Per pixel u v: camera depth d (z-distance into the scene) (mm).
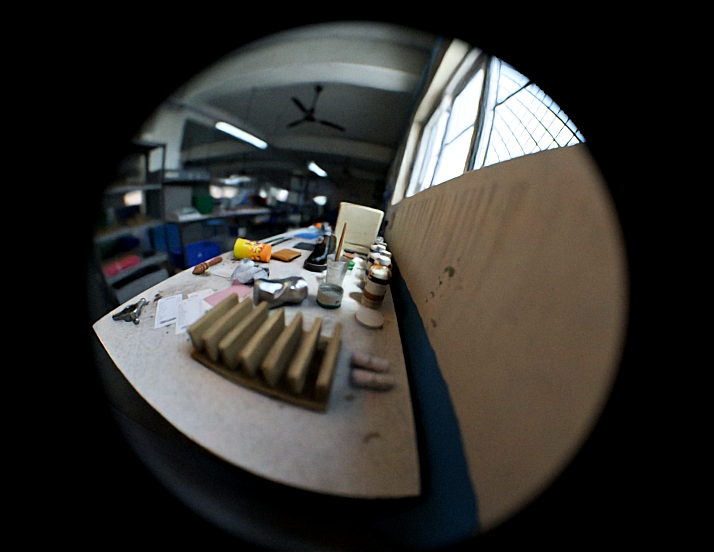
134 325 156
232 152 3328
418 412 245
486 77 206
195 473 129
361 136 2923
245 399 166
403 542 78
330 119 2289
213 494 93
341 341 299
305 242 909
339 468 125
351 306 435
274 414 164
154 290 251
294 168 5767
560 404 52
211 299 299
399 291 599
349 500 331
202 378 162
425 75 552
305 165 5930
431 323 309
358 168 5923
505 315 139
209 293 314
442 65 350
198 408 126
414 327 387
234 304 258
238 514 73
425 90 709
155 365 134
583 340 51
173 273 1153
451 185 314
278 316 245
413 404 272
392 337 360
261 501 162
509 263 144
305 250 780
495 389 121
